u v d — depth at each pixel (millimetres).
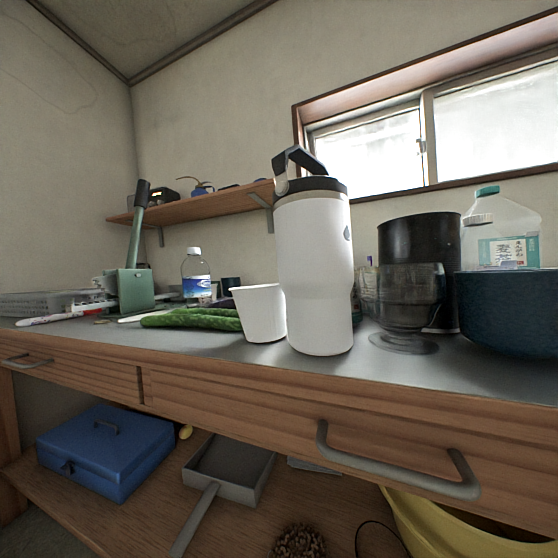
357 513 391
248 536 364
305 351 189
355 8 621
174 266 960
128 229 949
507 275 157
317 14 663
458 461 145
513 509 144
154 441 504
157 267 1003
